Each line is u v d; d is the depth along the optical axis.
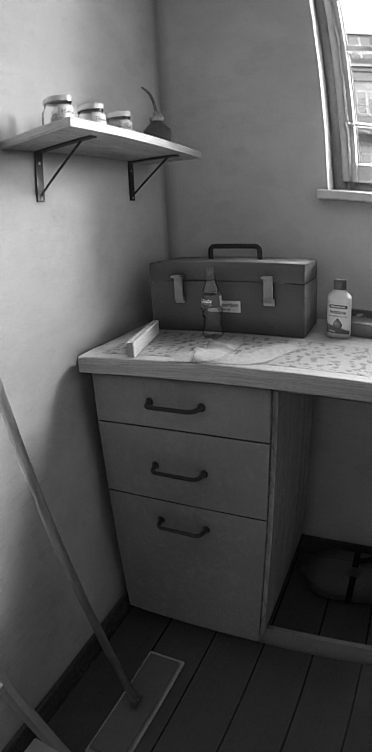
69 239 0.951
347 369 0.854
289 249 1.251
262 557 1.113
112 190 1.052
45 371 0.975
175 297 1.146
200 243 1.351
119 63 0.900
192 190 1.270
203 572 1.221
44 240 0.876
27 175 0.770
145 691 1.191
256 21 0.877
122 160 1.047
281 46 0.906
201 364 0.917
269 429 0.945
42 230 0.861
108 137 0.749
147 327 1.094
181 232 1.355
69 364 1.051
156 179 1.237
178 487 1.117
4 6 0.494
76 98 0.813
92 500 1.237
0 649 0.932
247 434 0.972
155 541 1.240
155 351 1.016
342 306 1.036
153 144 0.870
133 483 1.172
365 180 1.140
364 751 0.967
